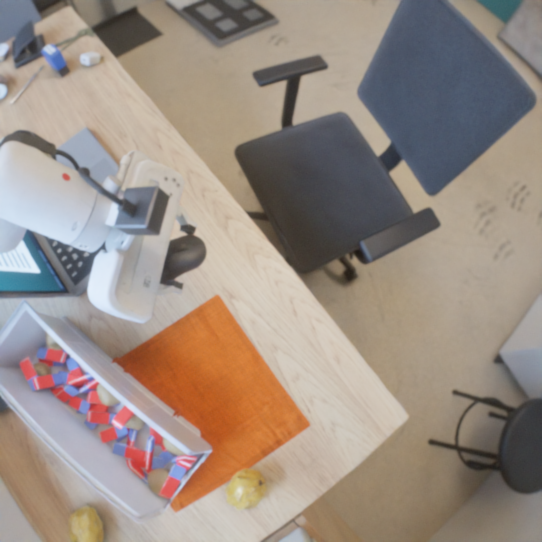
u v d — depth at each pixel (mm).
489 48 529
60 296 527
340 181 986
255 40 1763
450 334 1350
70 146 651
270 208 965
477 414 1257
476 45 547
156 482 455
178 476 460
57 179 277
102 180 631
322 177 987
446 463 1196
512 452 795
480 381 1298
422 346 1330
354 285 1387
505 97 545
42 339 531
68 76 728
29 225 279
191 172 662
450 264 1440
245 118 1588
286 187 977
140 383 547
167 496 444
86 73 732
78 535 411
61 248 587
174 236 623
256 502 462
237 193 1471
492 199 1558
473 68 580
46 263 553
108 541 463
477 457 1204
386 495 1154
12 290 429
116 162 661
